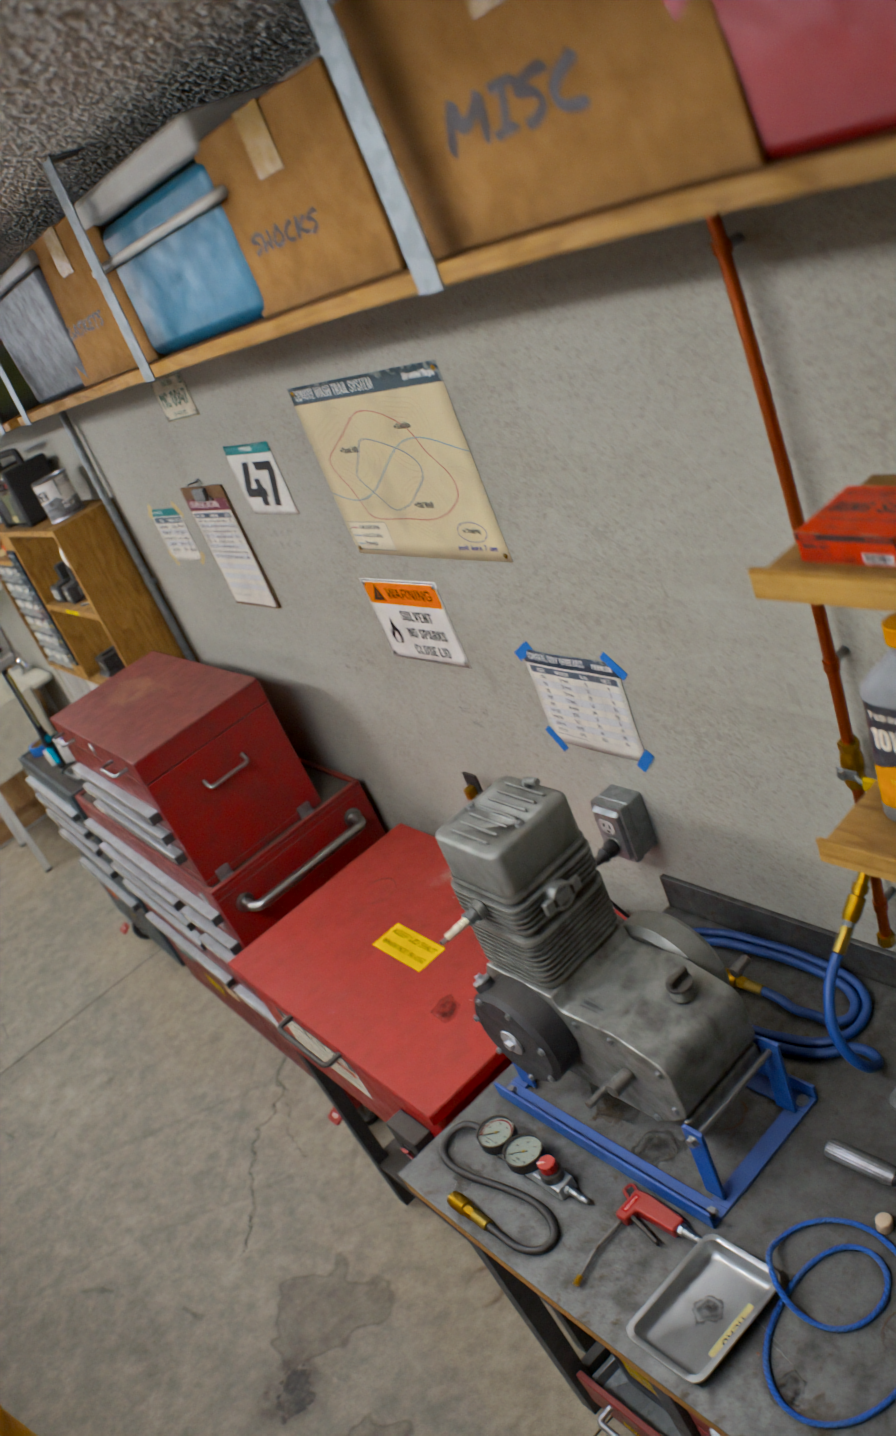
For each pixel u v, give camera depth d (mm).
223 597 2589
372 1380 2133
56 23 684
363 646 2153
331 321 1568
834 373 989
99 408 2493
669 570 1344
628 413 1233
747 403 1093
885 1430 956
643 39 569
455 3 652
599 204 674
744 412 1103
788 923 1576
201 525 2407
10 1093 3548
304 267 990
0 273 2056
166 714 2380
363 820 2493
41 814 5626
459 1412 1999
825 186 522
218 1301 2465
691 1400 1065
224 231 1044
